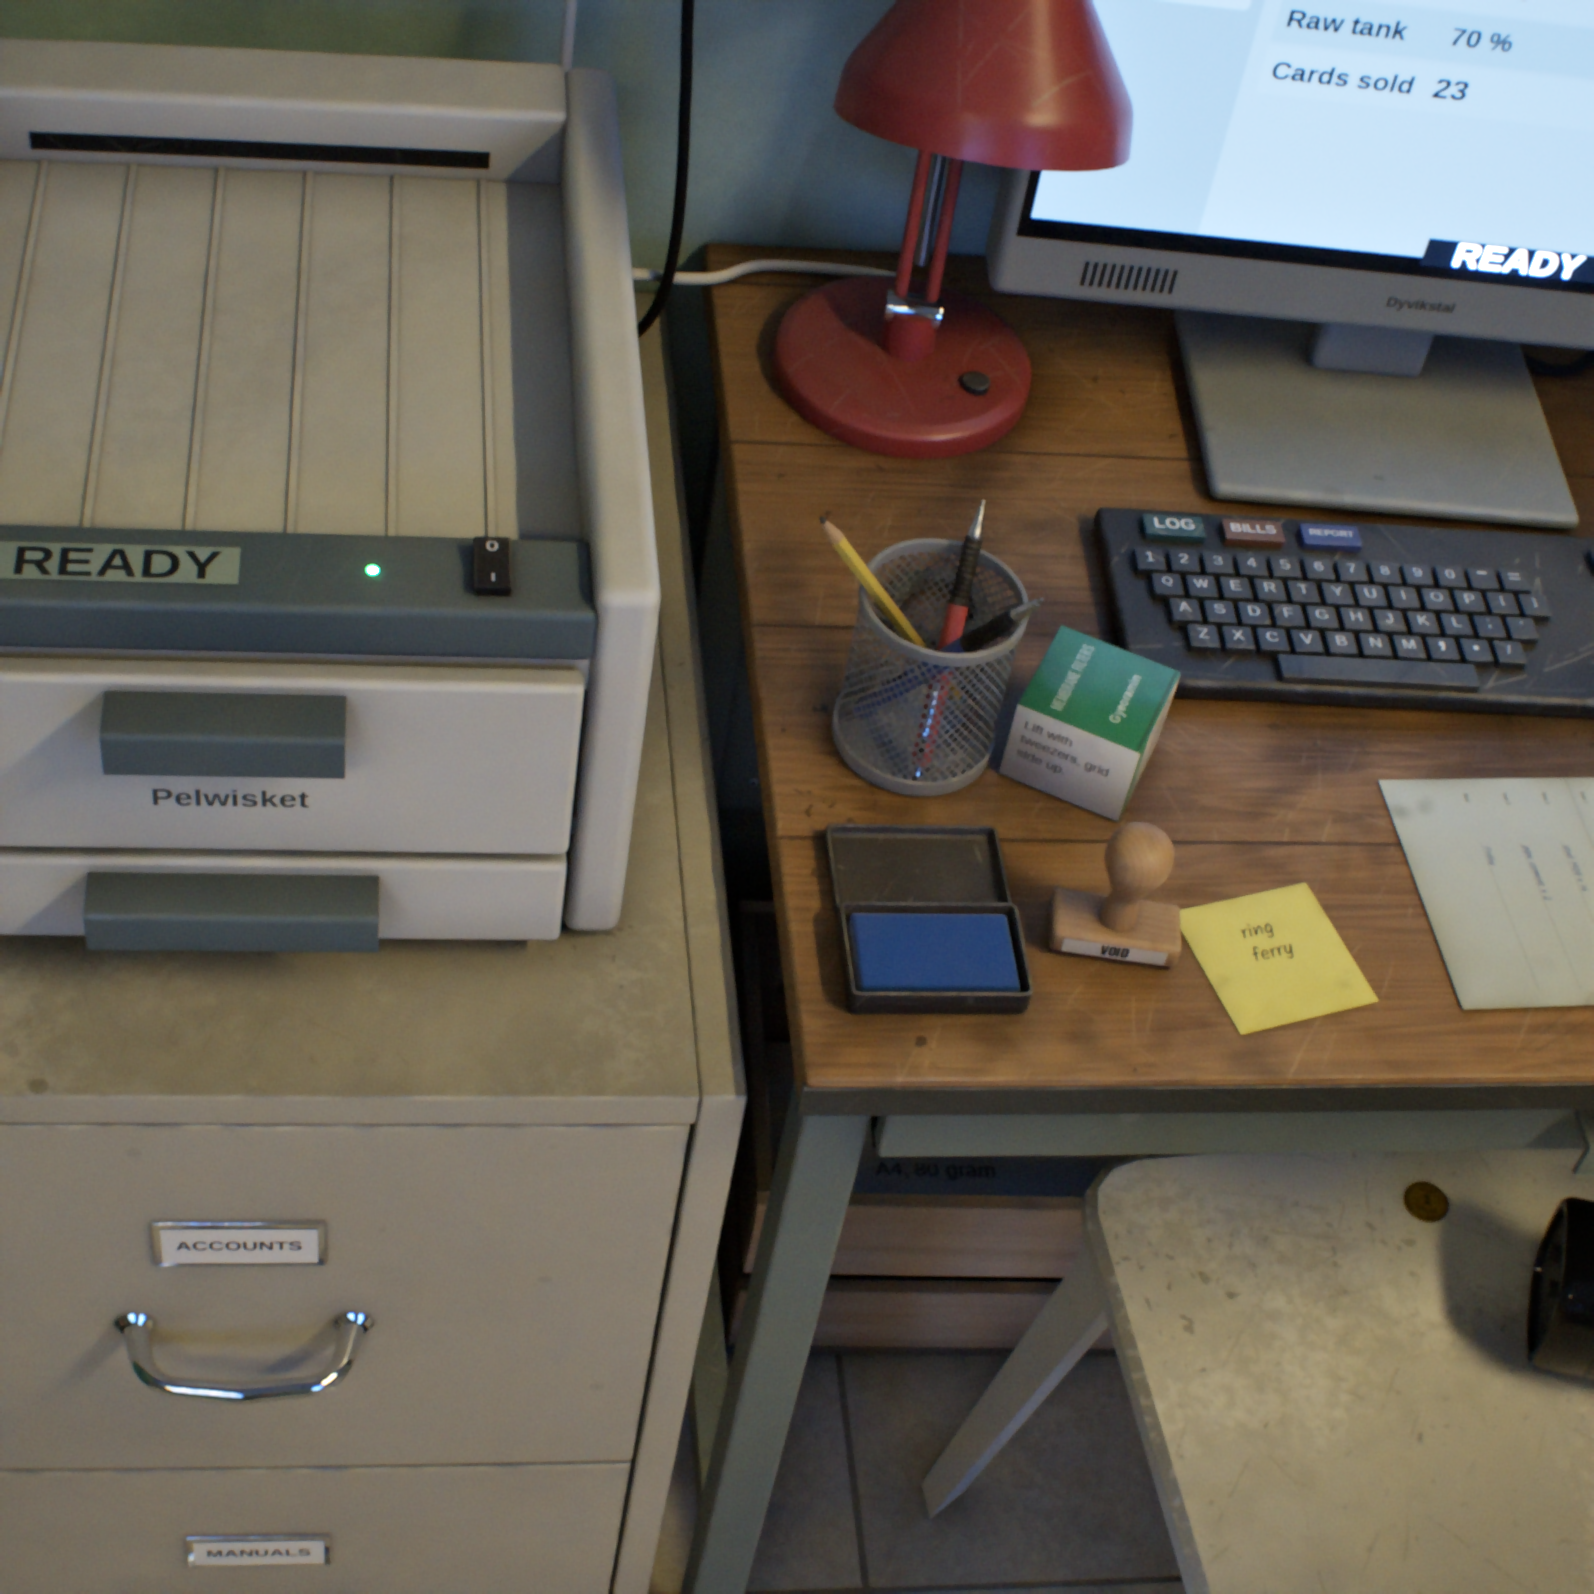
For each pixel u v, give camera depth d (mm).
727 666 1744
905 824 1256
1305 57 1326
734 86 1488
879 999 1177
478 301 1257
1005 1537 1840
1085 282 1431
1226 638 1356
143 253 1250
